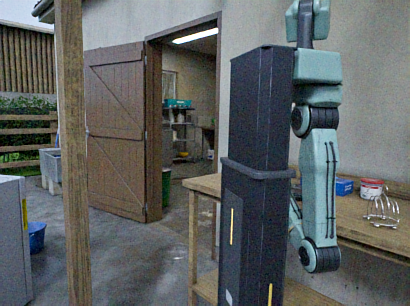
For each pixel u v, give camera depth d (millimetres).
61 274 2172
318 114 794
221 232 905
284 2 1781
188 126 7473
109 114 3345
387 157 1428
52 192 4198
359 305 1581
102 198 3548
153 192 3237
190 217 1709
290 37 841
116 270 2249
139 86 3034
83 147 1313
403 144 1374
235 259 794
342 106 1572
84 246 1368
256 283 720
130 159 3224
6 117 4845
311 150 797
